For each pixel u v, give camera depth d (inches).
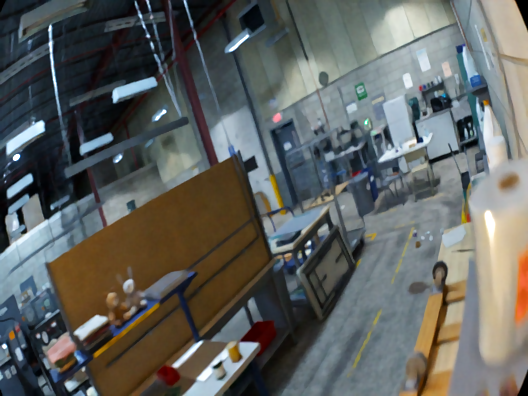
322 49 356.00
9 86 233.08
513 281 11.40
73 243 460.47
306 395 117.77
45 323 182.92
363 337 132.26
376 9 304.32
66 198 379.99
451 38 262.27
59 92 378.86
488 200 13.88
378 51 317.55
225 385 78.52
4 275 333.09
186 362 96.30
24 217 407.04
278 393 126.75
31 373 157.99
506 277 11.88
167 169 590.06
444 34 266.38
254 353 87.67
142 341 99.02
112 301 80.21
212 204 131.50
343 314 156.98
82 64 362.72
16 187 182.90
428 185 249.93
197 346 103.55
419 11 275.30
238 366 83.24
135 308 84.71
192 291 117.49
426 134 243.44
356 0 314.46
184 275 94.35
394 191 284.61
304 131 401.89
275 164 442.06
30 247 393.55
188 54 484.86
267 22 306.72
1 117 263.16
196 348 102.50
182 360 98.63
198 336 107.30
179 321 111.08
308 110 390.60
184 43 483.96
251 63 419.18
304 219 191.83
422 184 260.14
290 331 153.24
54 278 79.91
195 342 112.55
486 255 13.44
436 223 184.81
